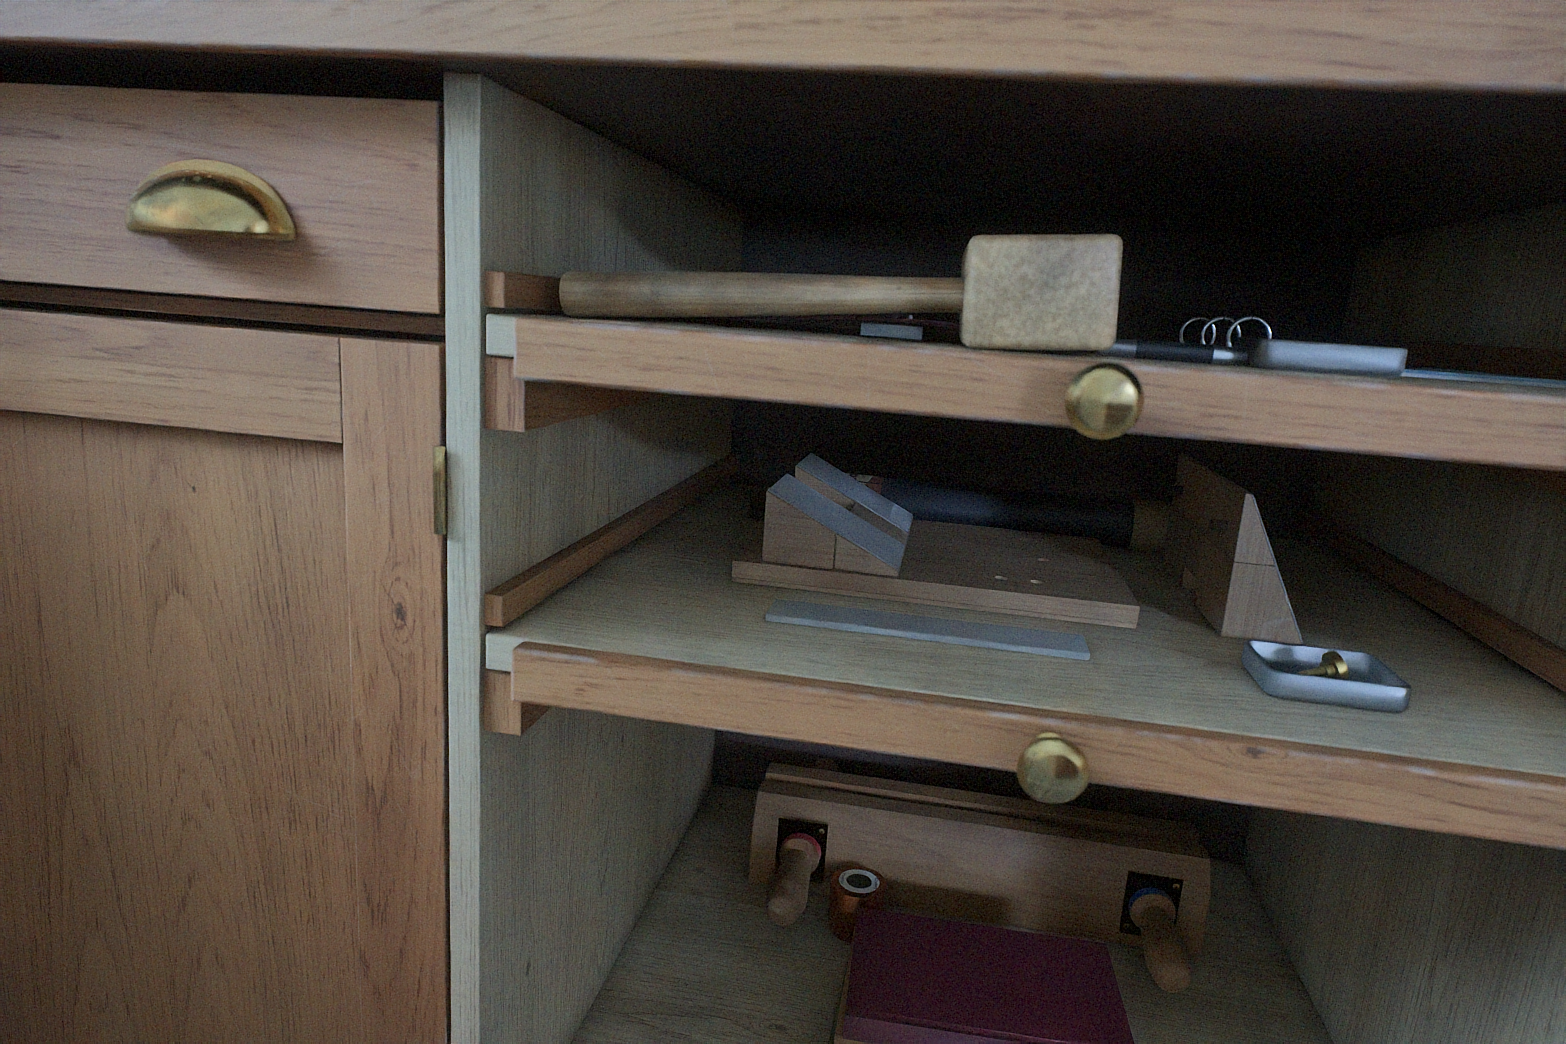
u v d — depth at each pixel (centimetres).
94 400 56.8
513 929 64.8
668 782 101.3
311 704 59.4
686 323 61.7
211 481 57.4
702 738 115.0
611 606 61.9
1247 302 101.0
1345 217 80.3
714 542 80.3
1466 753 48.5
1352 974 83.0
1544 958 58.6
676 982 86.7
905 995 77.5
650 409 82.2
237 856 62.7
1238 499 63.8
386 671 57.0
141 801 63.1
